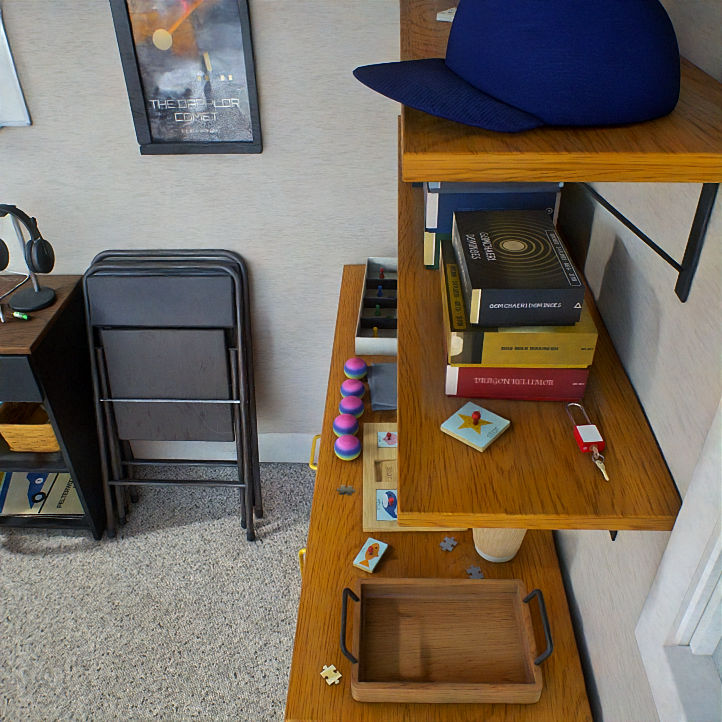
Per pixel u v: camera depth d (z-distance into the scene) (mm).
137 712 1758
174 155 1851
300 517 2275
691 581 643
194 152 1820
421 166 479
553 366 787
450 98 504
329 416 1451
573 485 710
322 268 2033
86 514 2139
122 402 2114
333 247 1992
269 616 1979
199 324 2007
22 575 2107
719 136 491
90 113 1794
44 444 2067
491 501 695
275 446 2440
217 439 2148
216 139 1811
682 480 694
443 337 918
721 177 473
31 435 2036
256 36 1667
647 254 798
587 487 707
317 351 2209
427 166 479
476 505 692
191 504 2330
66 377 1976
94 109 1787
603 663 944
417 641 1021
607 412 801
